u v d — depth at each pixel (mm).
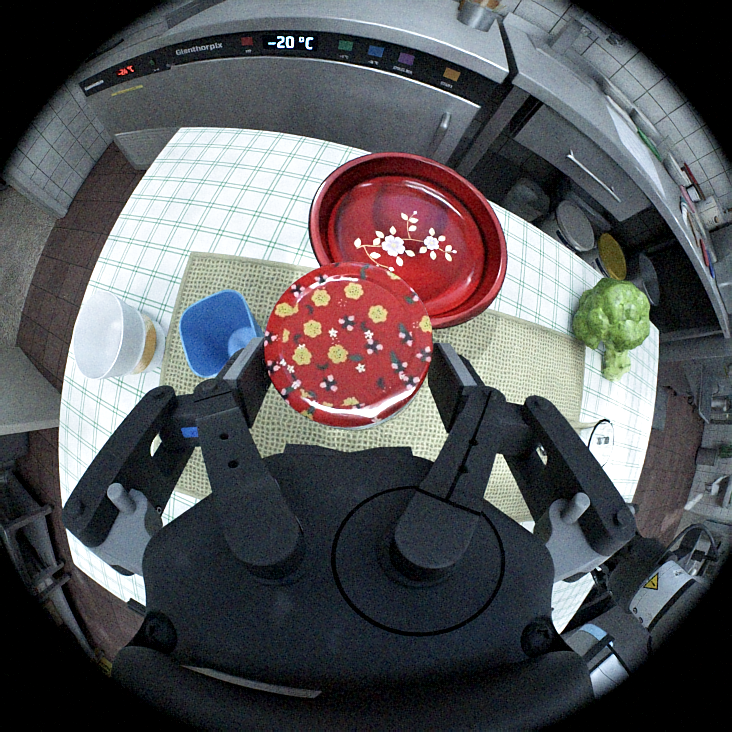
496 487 333
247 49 282
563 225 820
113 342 242
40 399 618
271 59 321
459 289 326
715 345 564
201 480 276
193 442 79
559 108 298
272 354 110
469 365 112
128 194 931
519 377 350
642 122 355
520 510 338
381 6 236
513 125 449
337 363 111
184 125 604
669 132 337
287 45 284
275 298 307
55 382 800
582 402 372
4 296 673
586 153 382
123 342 191
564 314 377
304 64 340
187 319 204
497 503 332
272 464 58
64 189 723
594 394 379
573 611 356
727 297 384
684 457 1569
